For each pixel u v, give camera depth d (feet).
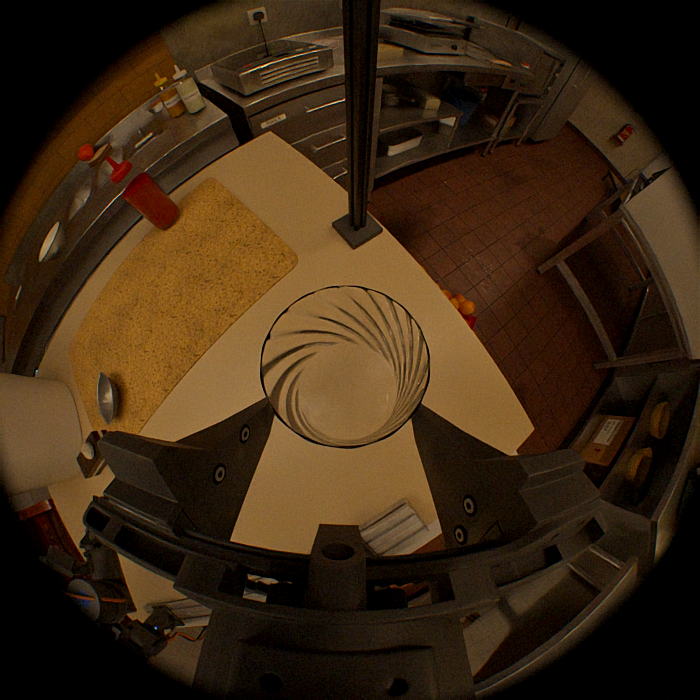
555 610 1.521
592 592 1.270
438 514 0.274
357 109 0.468
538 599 1.998
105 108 1.020
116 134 1.498
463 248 4.300
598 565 1.634
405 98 2.419
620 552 1.309
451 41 1.400
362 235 1.121
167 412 1.045
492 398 1.038
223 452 0.240
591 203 4.664
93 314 1.136
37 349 1.461
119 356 1.086
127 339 1.100
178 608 0.754
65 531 1.252
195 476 0.188
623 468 1.959
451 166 4.668
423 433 0.343
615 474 1.959
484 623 2.240
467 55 1.752
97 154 1.394
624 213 1.678
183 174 1.710
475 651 1.694
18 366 1.186
